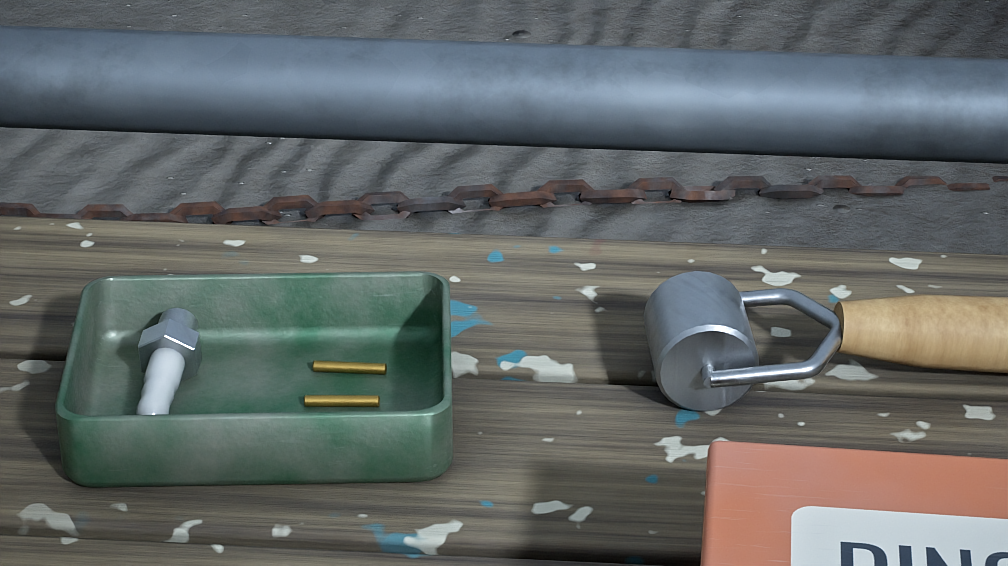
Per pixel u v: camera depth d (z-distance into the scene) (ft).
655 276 2.939
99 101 3.122
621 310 2.872
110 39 3.138
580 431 2.655
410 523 2.510
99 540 2.485
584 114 3.080
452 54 3.104
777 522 2.144
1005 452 2.621
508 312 2.868
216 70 3.106
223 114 3.121
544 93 3.075
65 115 3.144
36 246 3.001
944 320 2.680
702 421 2.671
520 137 3.112
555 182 12.663
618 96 3.069
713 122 3.070
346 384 2.711
